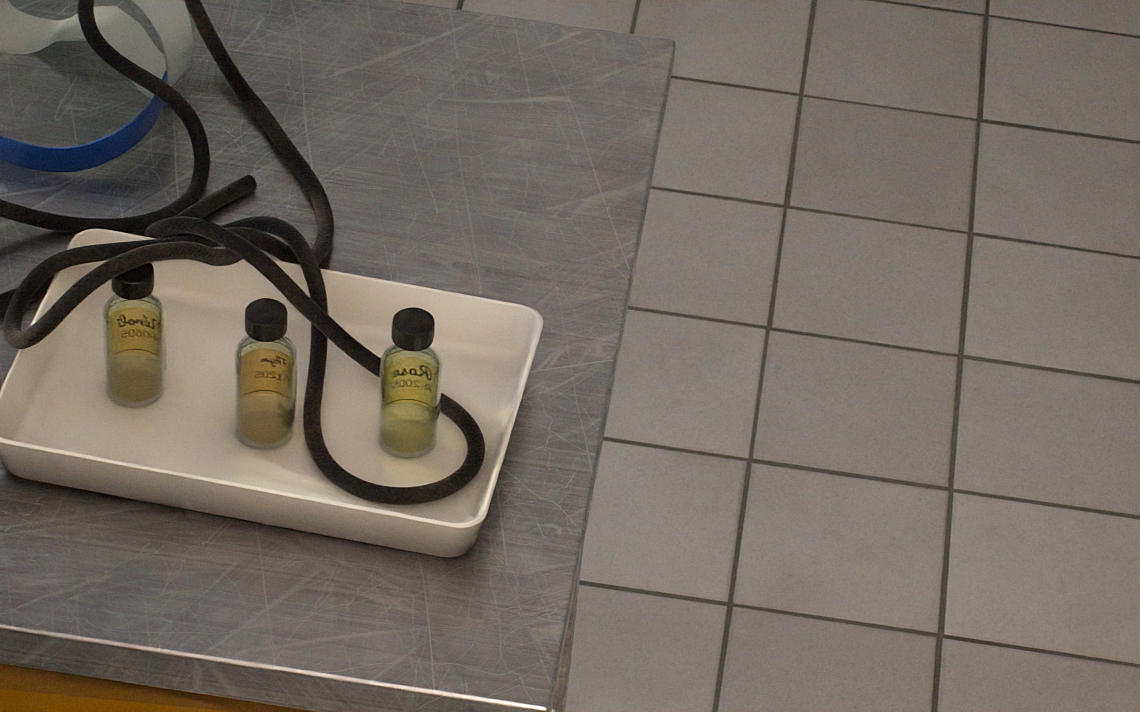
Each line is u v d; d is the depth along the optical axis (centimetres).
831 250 357.4
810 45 384.2
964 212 363.7
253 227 212.3
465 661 191.4
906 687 311.7
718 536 324.5
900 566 323.3
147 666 191.2
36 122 224.2
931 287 354.2
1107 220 364.6
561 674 272.2
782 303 350.5
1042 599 321.5
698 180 364.5
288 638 191.6
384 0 237.2
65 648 191.1
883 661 314.0
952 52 385.0
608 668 310.7
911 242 359.4
